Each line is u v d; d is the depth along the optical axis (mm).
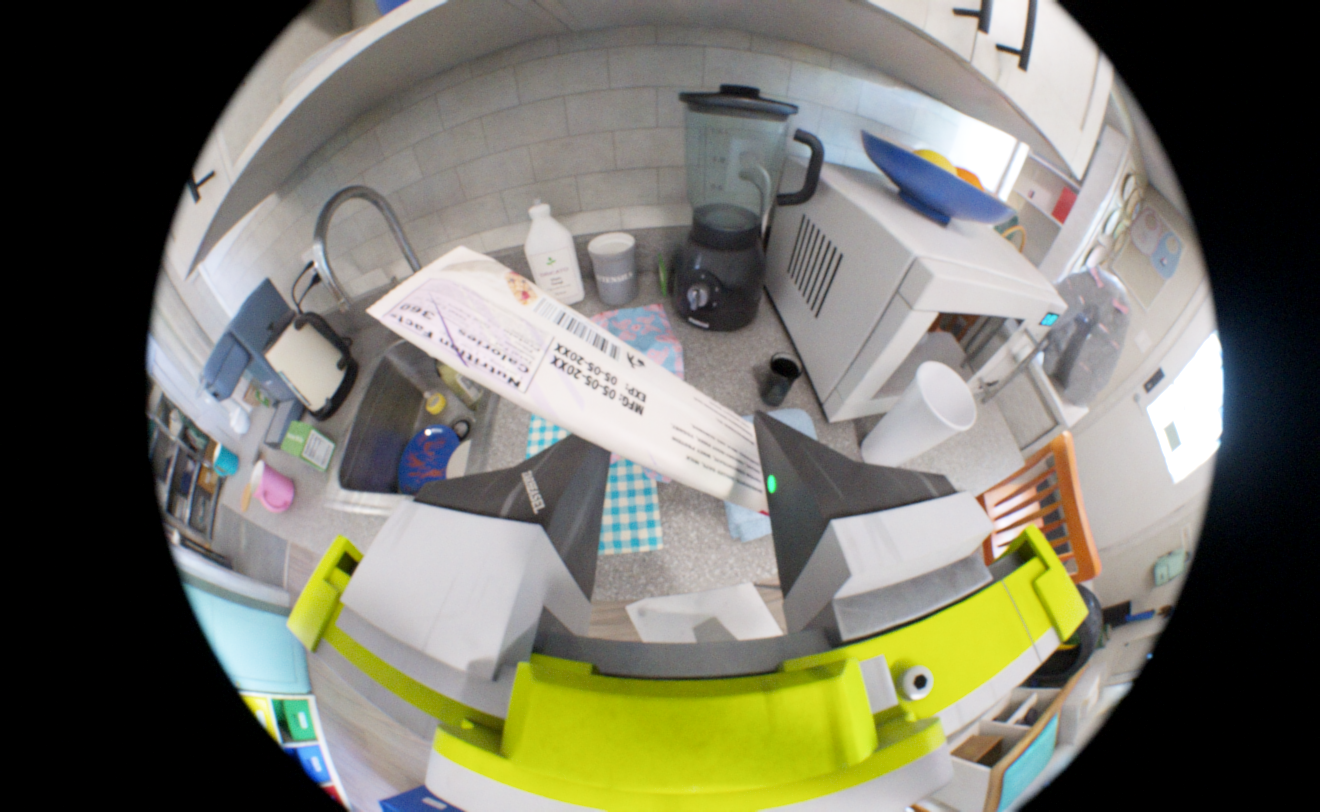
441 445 540
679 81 330
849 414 387
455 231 464
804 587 54
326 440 322
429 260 494
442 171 358
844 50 238
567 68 282
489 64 235
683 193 507
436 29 78
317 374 333
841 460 67
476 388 570
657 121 386
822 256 359
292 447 255
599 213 516
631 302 554
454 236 472
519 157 389
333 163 223
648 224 553
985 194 180
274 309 263
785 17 164
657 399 91
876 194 300
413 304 52
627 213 526
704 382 451
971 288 203
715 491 94
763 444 94
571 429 73
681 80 329
